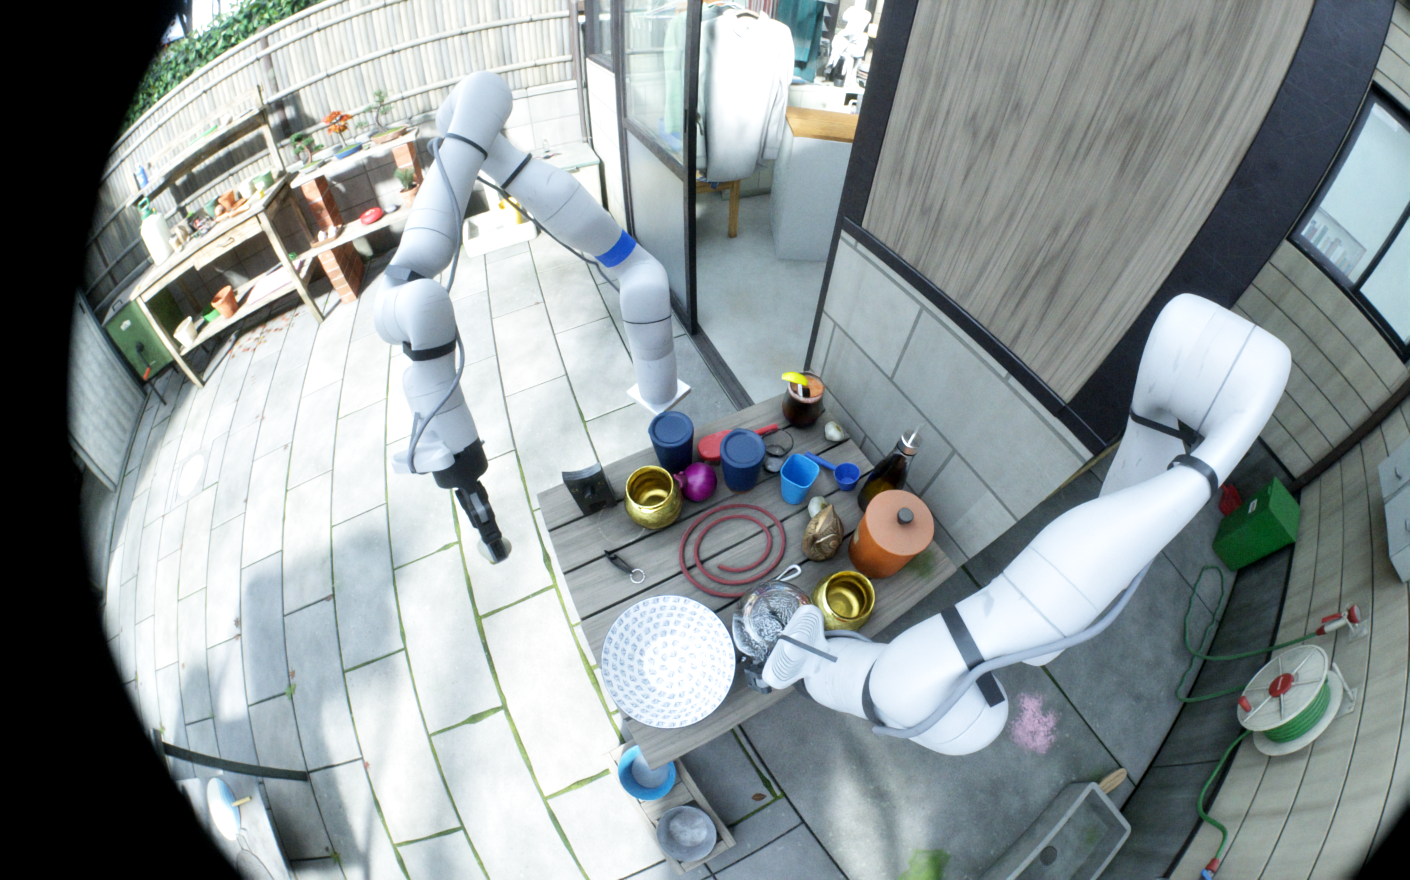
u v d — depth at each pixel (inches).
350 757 26.38
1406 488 22.86
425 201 14.81
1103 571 8.63
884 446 39.55
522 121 90.35
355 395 58.97
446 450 15.32
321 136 57.56
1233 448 7.69
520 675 40.43
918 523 28.13
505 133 89.80
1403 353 34.80
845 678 12.79
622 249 27.83
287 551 38.88
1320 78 6.24
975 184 22.19
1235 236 12.05
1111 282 17.81
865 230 31.47
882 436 39.27
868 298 34.10
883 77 23.91
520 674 40.50
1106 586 8.61
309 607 35.72
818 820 35.69
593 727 38.73
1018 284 22.47
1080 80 14.77
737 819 34.83
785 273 98.07
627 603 27.21
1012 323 23.78
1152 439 12.37
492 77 16.42
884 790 38.46
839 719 43.64
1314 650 24.08
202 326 46.04
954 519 34.42
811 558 31.00
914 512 28.63
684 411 69.20
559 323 78.03
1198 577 60.15
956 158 22.46
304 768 22.02
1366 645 19.58
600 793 34.05
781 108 67.07
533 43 77.79
